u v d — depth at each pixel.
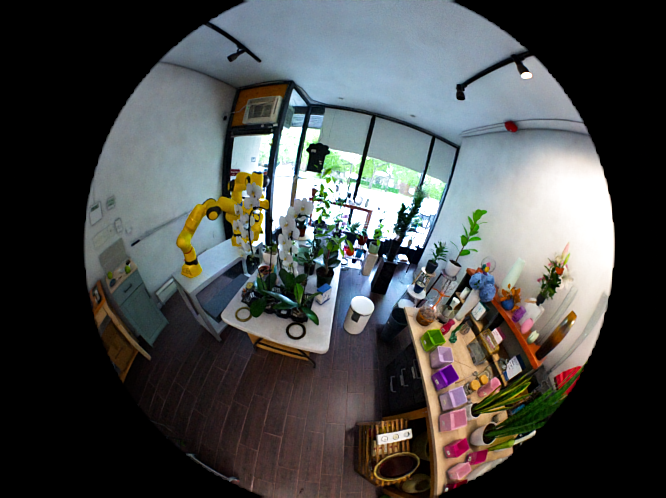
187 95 0.516
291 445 0.454
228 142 1.664
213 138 1.366
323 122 2.360
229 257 1.219
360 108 2.130
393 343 1.628
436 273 2.329
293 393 0.916
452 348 0.862
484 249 1.410
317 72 1.101
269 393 0.842
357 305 1.556
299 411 0.775
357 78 1.184
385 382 1.166
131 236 0.491
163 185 0.841
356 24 0.313
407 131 2.364
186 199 1.294
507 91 0.371
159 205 0.858
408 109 1.707
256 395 0.777
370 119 2.309
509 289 0.824
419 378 0.738
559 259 0.370
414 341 0.920
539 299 0.512
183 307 1.143
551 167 0.437
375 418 0.807
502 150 1.062
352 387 1.088
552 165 0.418
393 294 2.478
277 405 0.766
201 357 0.816
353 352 1.452
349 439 0.601
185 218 1.354
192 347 0.840
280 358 1.194
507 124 0.749
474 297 1.001
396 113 1.986
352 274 2.753
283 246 0.726
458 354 0.809
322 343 0.817
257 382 0.893
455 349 0.852
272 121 1.496
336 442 0.562
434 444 0.251
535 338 0.404
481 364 0.695
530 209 0.785
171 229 1.129
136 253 0.578
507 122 0.745
